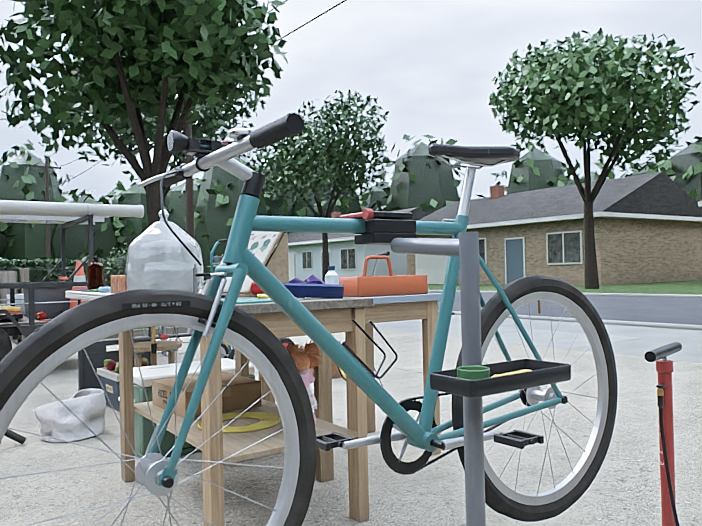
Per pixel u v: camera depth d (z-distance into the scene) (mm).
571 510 2148
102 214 5730
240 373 2838
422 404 1482
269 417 2286
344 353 1334
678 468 2563
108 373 3902
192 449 2929
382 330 8704
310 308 1973
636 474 2501
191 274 2452
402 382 4658
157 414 2412
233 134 1097
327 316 2044
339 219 1349
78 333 1042
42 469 2741
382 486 2429
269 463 2754
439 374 1086
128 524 2113
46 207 5449
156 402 2559
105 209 5725
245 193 1233
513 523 2050
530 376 1098
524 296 1671
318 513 2172
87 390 3447
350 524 2072
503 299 1579
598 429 1836
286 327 1958
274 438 2024
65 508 2273
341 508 2213
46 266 16489
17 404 991
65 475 2651
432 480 2484
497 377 1051
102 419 3673
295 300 1274
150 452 1165
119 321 1082
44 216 6058
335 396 4193
